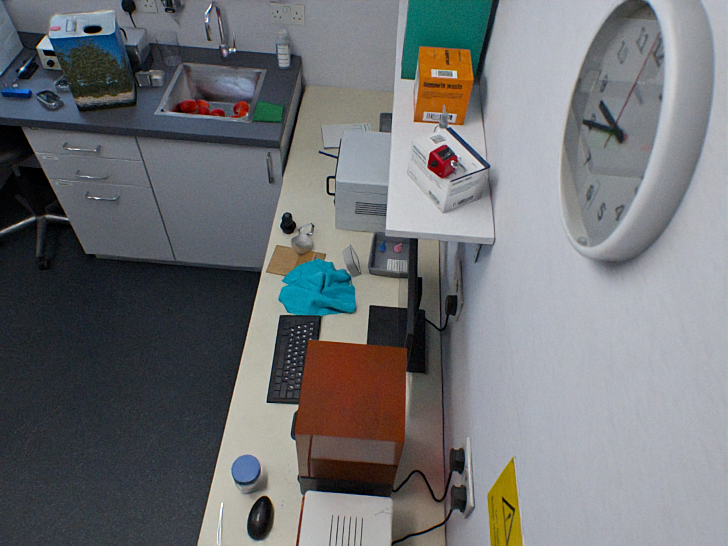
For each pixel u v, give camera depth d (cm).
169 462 223.7
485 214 117.0
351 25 236.7
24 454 223.1
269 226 251.0
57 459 222.5
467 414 127.0
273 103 222.5
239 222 250.3
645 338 50.7
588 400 61.9
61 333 258.3
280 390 160.7
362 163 190.4
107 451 225.3
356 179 185.2
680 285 45.8
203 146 218.5
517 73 107.1
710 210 42.6
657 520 46.4
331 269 185.7
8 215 302.2
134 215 251.5
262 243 260.2
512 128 107.3
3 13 226.1
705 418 41.2
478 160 113.8
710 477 40.1
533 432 79.7
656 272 49.7
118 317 265.1
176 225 254.7
